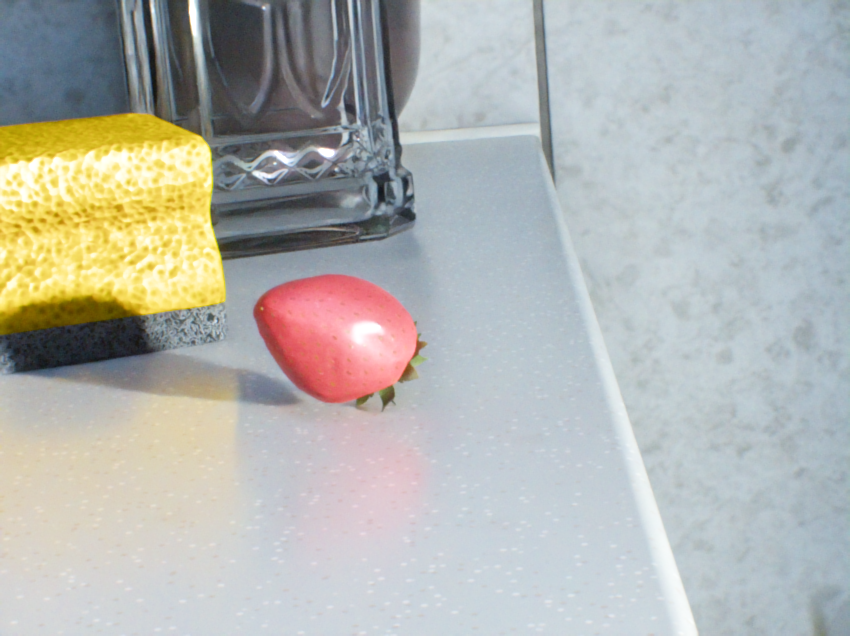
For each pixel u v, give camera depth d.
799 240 0.721
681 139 0.714
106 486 0.322
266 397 0.370
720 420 0.736
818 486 0.741
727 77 0.709
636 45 0.707
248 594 0.267
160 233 0.415
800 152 0.714
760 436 0.737
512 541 0.280
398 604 0.259
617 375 0.732
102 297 0.407
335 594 0.264
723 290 0.725
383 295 0.346
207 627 0.256
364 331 0.341
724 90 0.710
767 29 0.705
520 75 0.709
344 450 0.331
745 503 0.742
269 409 0.361
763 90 0.710
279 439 0.341
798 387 0.733
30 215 0.402
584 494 0.298
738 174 0.716
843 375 0.732
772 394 0.733
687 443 0.738
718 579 0.749
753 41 0.706
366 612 0.257
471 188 0.596
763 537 0.745
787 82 0.709
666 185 0.717
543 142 0.716
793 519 0.743
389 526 0.290
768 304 0.726
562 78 0.710
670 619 0.247
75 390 0.386
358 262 0.494
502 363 0.381
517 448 0.324
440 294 0.448
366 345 0.341
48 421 0.365
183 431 0.351
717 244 0.722
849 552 0.746
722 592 0.750
